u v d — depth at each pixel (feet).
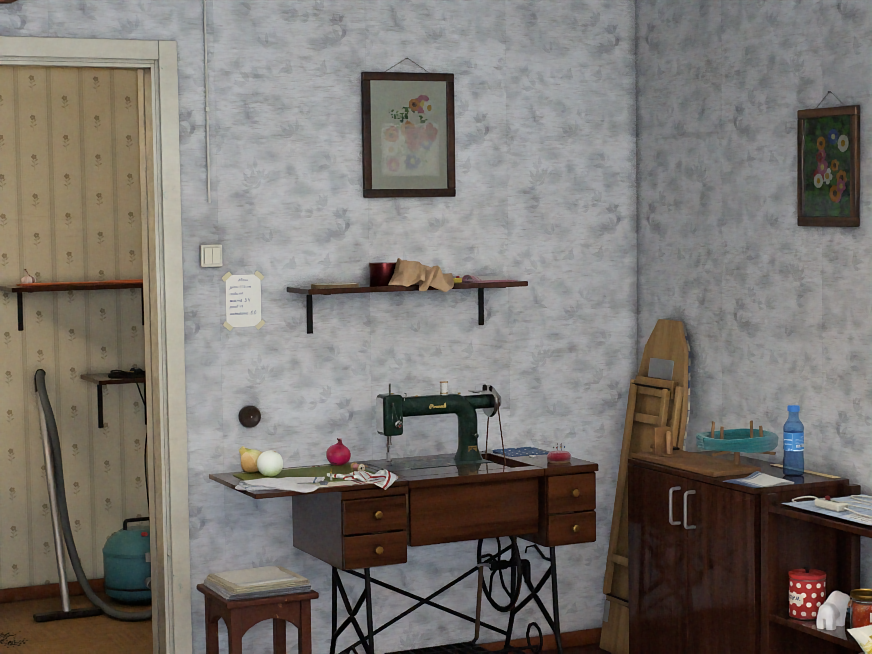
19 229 22.835
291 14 18.343
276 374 18.511
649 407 19.801
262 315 18.402
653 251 20.056
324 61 18.537
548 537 17.956
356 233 18.816
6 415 22.906
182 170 17.927
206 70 17.941
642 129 20.154
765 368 18.187
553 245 19.890
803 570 16.276
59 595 23.305
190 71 17.901
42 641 20.897
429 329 19.267
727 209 18.682
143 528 22.942
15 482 23.010
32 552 23.165
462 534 17.638
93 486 23.473
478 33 19.313
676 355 19.427
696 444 17.522
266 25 18.230
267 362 18.458
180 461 18.066
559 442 20.080
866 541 16.823
